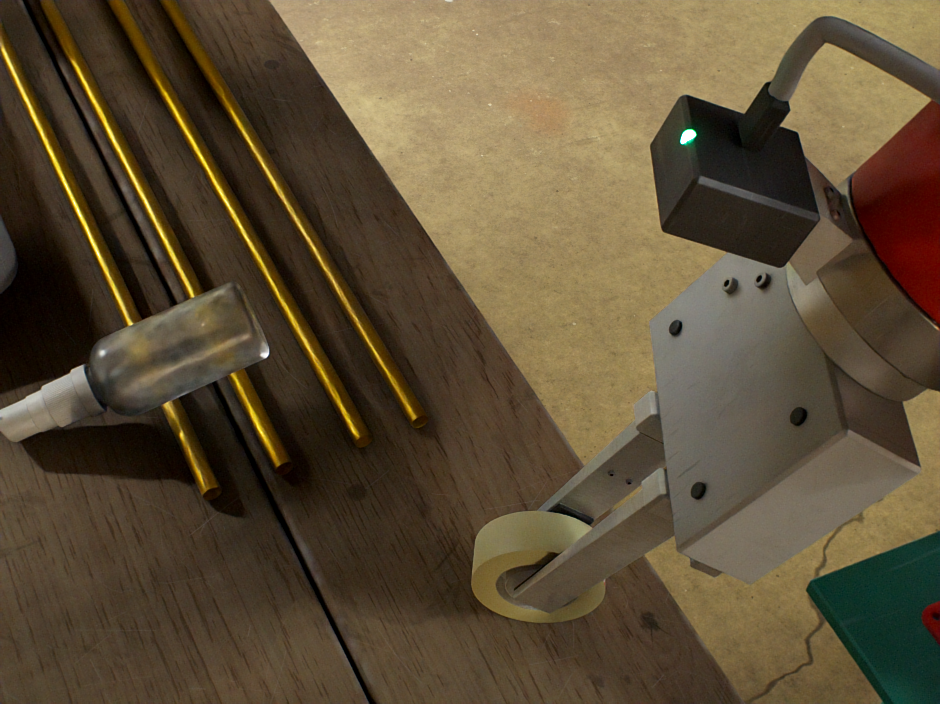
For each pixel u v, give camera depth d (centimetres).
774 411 44.6
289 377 65.7
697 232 40.2
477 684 55.8
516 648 57.1
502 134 207.0
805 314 43.7
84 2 84.0
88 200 72.6
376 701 55.2
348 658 57.3
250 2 85.5
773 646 152.2
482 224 193.5
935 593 82.7
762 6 235.5
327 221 73.1
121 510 59.9
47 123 75.1
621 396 174.5
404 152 202.3
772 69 223.7
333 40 218.9
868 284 41.3
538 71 218.1
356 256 71.5
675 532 46.4
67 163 73.3
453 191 197.6
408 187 197.3
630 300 186.0
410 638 56.9
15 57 78.6
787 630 153.7
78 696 54.0
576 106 213.0
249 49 82.3
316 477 61.9
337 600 57.8
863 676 150.7
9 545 58.3
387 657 56.3
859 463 42.5
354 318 67.5
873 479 43.1
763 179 39.9
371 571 58.9
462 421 64.8
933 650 80.1
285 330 67.7
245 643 56.2
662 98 216.2
